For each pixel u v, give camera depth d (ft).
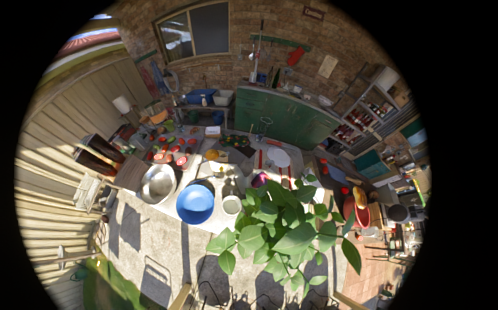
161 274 2.565
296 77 2.583
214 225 1.320
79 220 2.202
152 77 3.795
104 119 2.910
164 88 4.577
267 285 2.334
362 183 1.398
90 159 2.775
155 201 1.384
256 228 0.468
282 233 0.444
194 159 1.830
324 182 1.512
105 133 3.300
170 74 3.719
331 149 4.291
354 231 0.953
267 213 0.499
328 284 1.740
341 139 3.340
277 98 2.940
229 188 1.555
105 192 3.767
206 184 1.598
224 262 0.304
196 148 1.945
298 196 0.371
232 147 1.906
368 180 3.752
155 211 3.757
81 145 2.099
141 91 4.349
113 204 3.859
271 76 3.053
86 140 2.304
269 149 1.850
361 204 0.765
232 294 2.271
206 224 1.328
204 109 6.224
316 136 3.622
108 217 3.497
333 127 2.687
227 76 3.680
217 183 1.599
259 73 2.938
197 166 1.739
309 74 2.146
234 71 3.341
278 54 1.980
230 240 0.345
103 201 3.634
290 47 1.506
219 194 1.518
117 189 4.287
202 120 6.471
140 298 1.831
